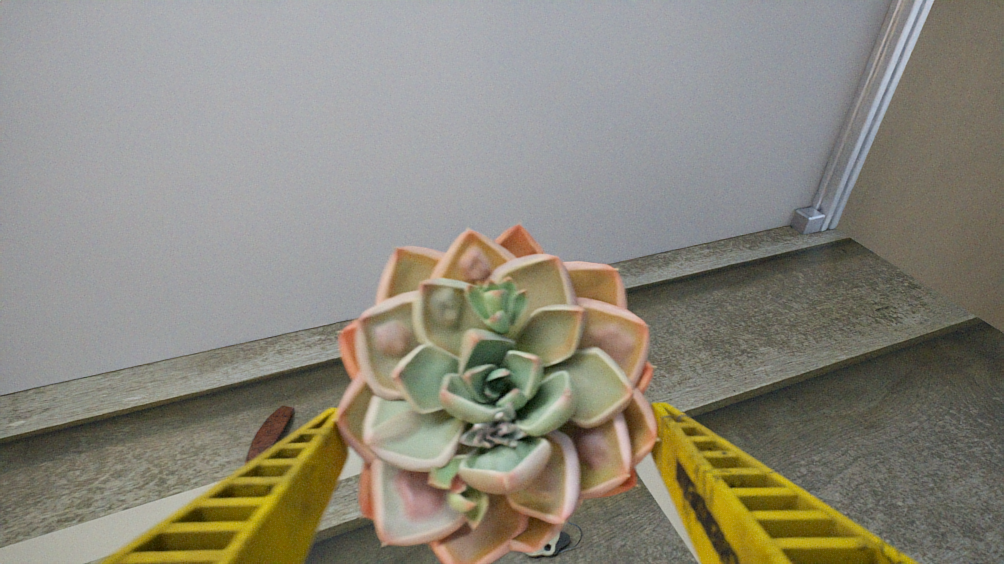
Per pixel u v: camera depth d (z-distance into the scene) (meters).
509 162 0.624
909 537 0.481
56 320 0.531
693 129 0.698
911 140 0.955
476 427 0.138
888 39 0.725
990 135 1.030
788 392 0.601
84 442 0.513
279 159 0.529
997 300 1.415
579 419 0.154
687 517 0.132
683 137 0.699
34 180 0.465
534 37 0.559
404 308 0.156
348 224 0.590
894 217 1.058
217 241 0.548
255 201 0.541
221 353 0.605
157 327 0.572
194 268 0.554
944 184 1.060
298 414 0.548
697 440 0.137
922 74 0.879
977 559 0.469
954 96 0.935
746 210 0.815
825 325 0.690
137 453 0.507
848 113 0.783
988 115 0.996
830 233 0.857
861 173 0.953
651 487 0.504
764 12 0.646
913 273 1.194
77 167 0.472
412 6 0.502
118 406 0.546
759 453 0.539
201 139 0.495
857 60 0.741
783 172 0.802
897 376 0.628
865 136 0.788
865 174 0.958
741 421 0.568
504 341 0.151
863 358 0.648
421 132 0.567
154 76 0.458
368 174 0.569
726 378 0.613
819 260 0.799
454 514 0.151
